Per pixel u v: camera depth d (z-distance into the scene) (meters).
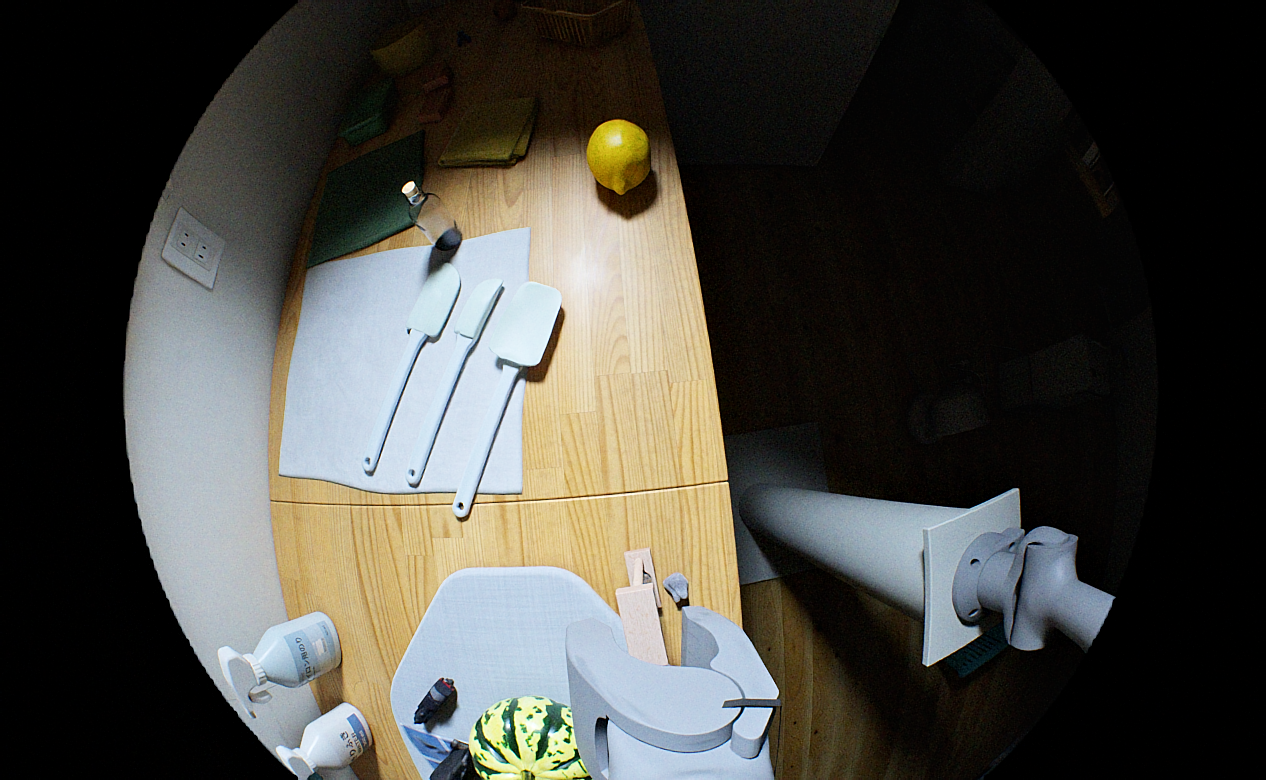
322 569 0.332
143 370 0.133
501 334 0.367
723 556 0.341
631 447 0.362
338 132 0.411
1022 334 1.286
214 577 0.209
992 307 1.310
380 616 0.324
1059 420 1.200
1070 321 1.311
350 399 0.372
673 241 0.406
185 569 0.157
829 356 1.260
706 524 0.348
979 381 1.241
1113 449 1.146
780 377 1.246
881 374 1.247
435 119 0.452
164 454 0.169
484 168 0.432
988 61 0.878
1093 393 0.738
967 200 1.433
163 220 0.121
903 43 1.302
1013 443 1.186
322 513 0.346
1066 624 0.117
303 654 0.244
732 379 1.245
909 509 0.425
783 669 1.049
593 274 0.398
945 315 1.297
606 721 0.130
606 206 0.416
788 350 1.265
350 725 0.257
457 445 0.362
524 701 0.245
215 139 0.176
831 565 0.545
